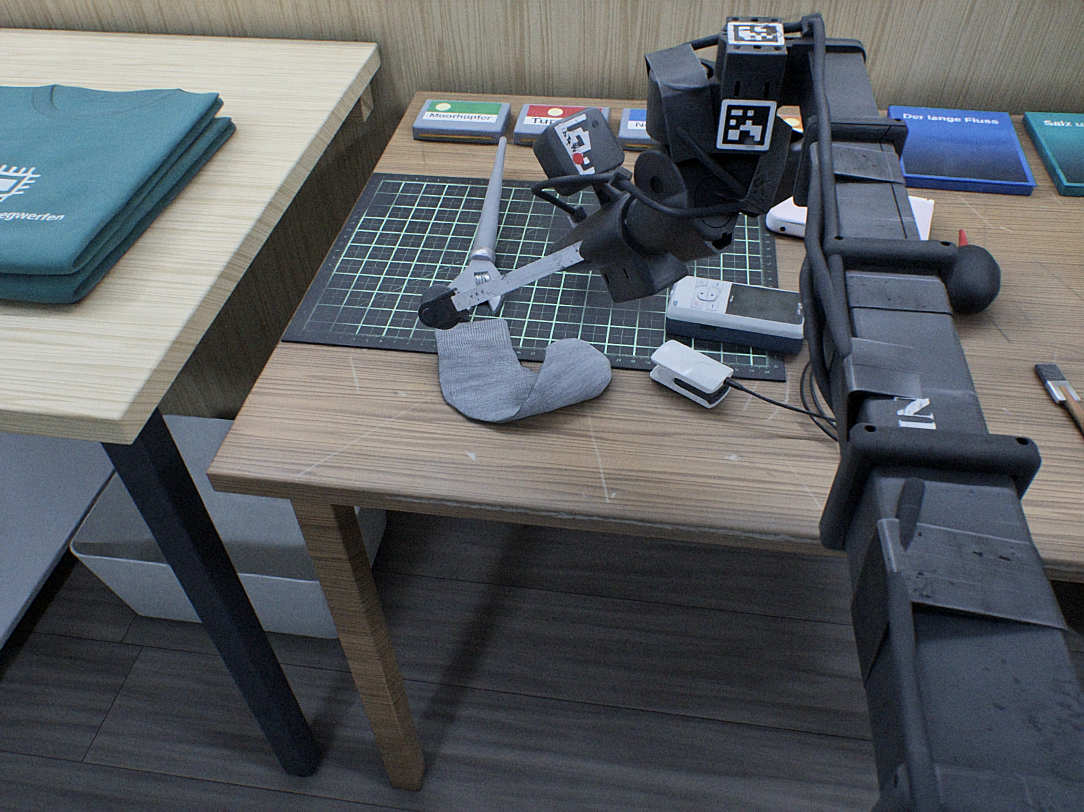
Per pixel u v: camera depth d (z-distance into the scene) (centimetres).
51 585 148.8
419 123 104.3
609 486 65.4
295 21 112.6
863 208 37.6
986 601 22.7
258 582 126.6
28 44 114.1
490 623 141.1
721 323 74.9
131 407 65.0
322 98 100.6
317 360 76.7
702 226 53.1
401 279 84.5
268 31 114.1
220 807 121.4
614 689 132.3
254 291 146.8
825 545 29.9
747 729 127.3
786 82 51.3
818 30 47.6
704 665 134.8
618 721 128.7
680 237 54.6
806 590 144.0
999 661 21.8
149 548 148.5
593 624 140.5
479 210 93.1
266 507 159.2
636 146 100.9
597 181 57.0
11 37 115.9
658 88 49.7
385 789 122.5
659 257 59.8
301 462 68.0
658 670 134.4
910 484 25.1
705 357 71.5
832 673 133.3
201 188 86.7
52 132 88.1
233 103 100.2
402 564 149.8
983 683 21.4
